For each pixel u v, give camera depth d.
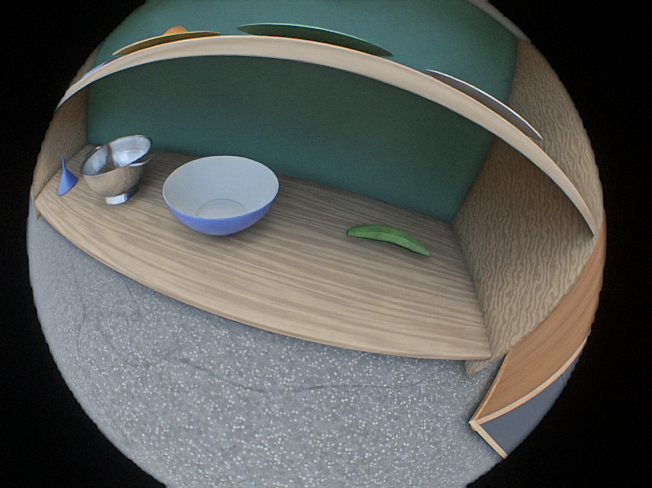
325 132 0.649
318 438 0.323
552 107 0.256
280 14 0.433
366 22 0.427
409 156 0.653
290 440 0.312
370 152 0.667
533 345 0.337
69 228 0.378
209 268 0.434
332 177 0.736
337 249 0.549
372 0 0.375
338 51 0.136
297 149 0.693
